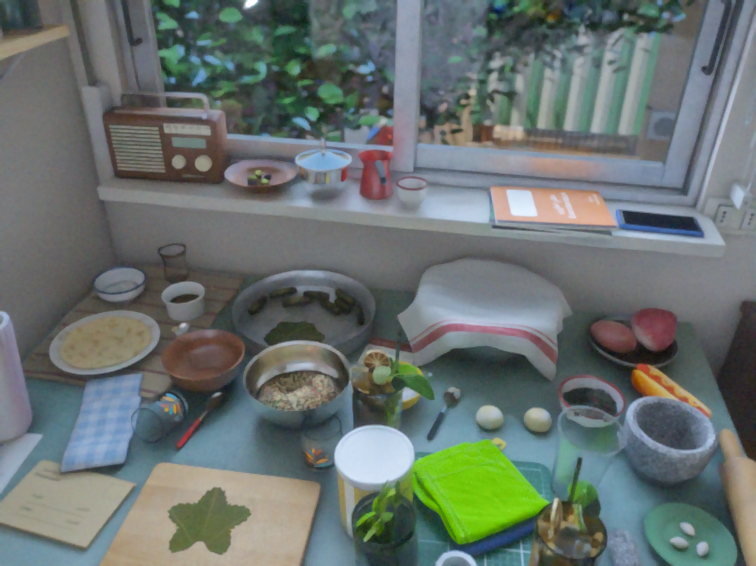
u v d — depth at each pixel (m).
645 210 1.292
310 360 1.166
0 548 0.880
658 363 1.224
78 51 1.336
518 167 1.368
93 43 1.322
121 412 1.097
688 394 1.103
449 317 1.158
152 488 0.951
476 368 1.223
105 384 1.154
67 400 1.130
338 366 1.138
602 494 0.975
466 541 0.875
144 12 1.303
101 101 1.341
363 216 1.271
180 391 1.155
